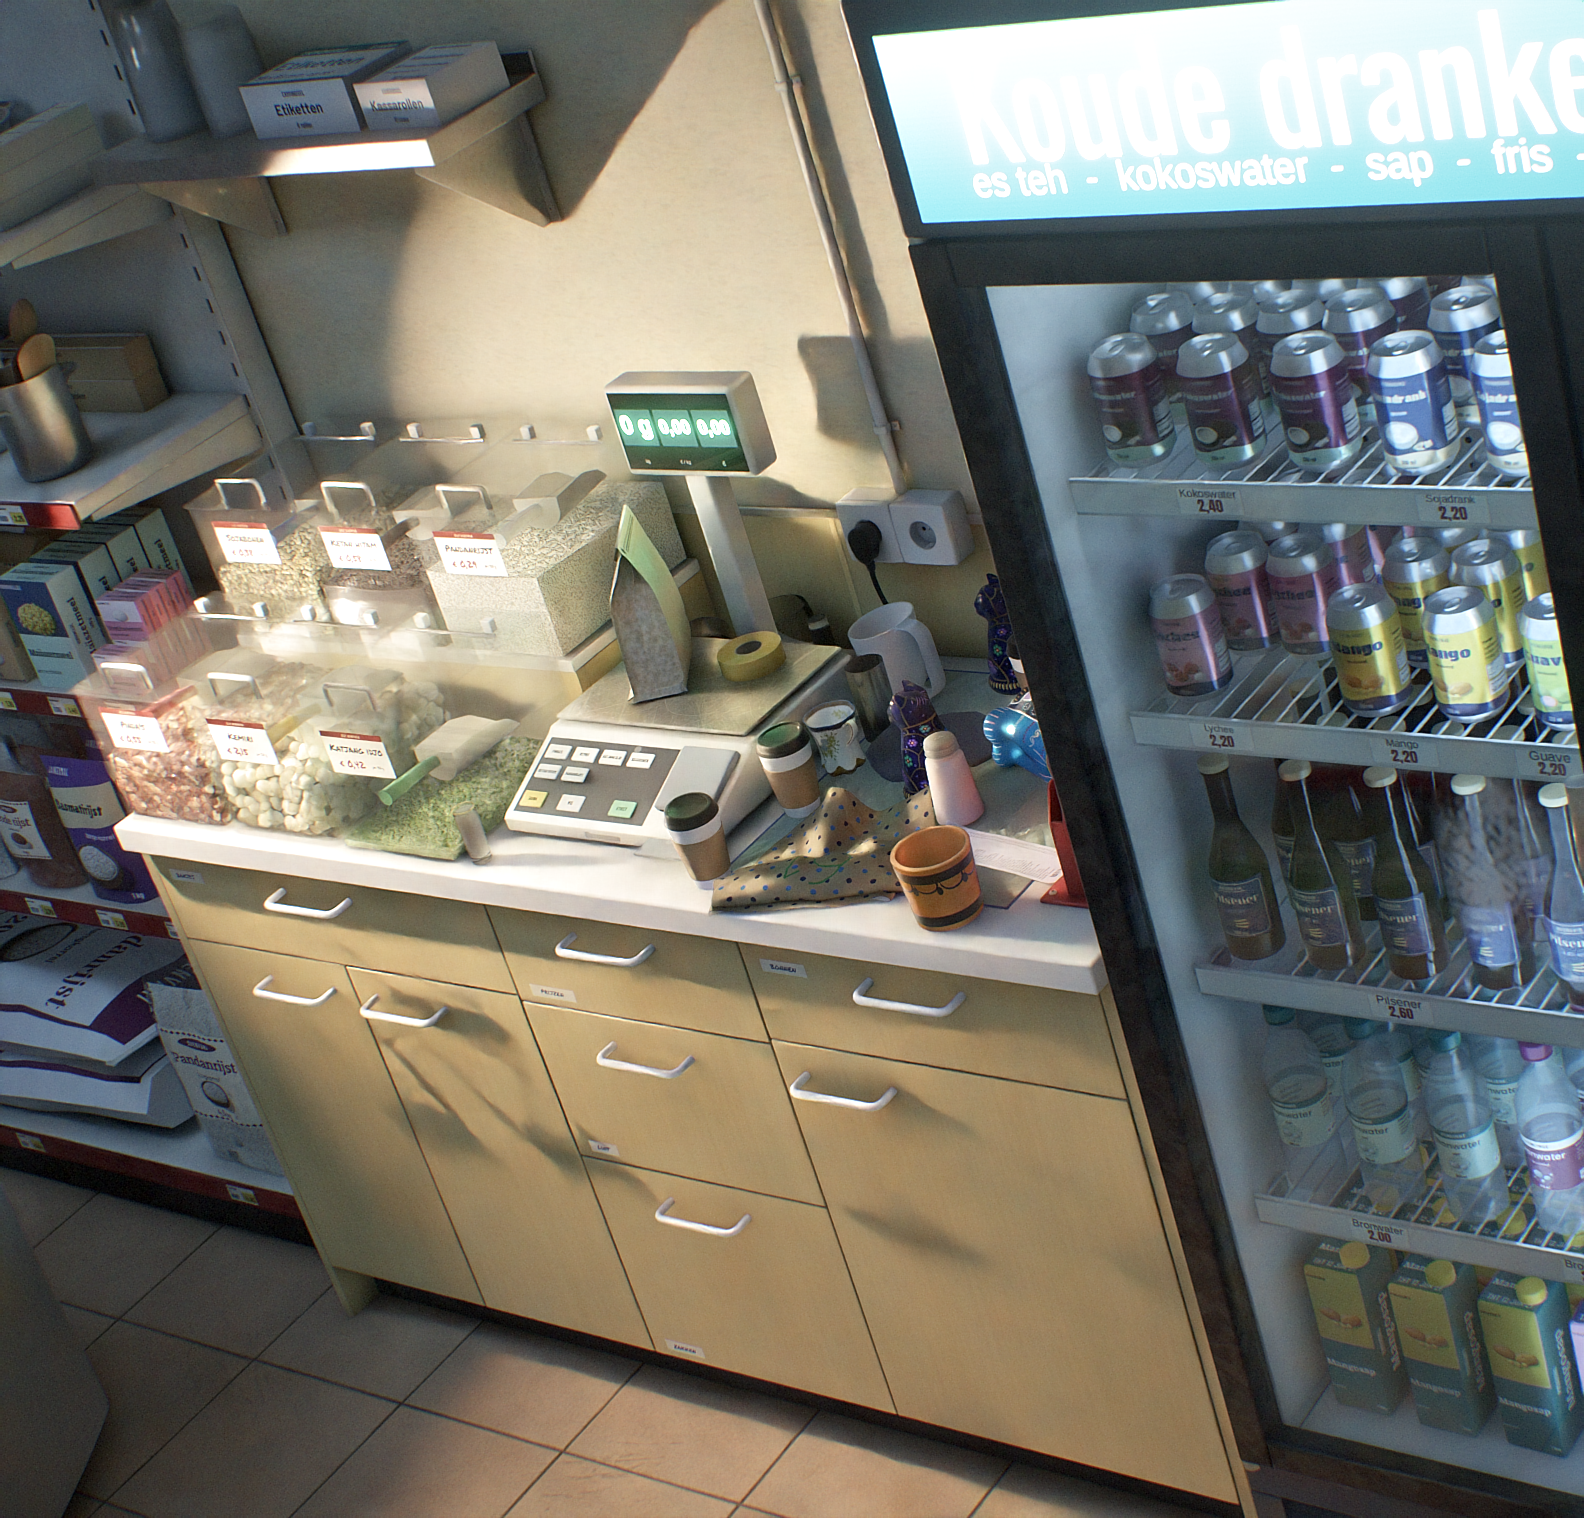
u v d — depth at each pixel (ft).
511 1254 13.571
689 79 11.785
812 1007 11.357
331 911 12.711
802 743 11.559
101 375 14.313
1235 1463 11.376
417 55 12.165
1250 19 7.571
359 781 12.679
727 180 11.954
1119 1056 10.521
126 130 13.612
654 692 12.262
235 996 13.745
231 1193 15.262
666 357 12.682
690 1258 12.753
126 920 14.766
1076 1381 11.665
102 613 14.026
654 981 11.842
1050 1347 11.644
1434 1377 10.439
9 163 13.115
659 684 12.253
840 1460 12.847
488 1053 12.797
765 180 11.840
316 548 13.604
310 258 13.646
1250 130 7.745
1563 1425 10.244
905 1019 11.080
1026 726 11.366
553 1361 14.000
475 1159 13.313
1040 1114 10.929
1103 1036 10.507
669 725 12.014
